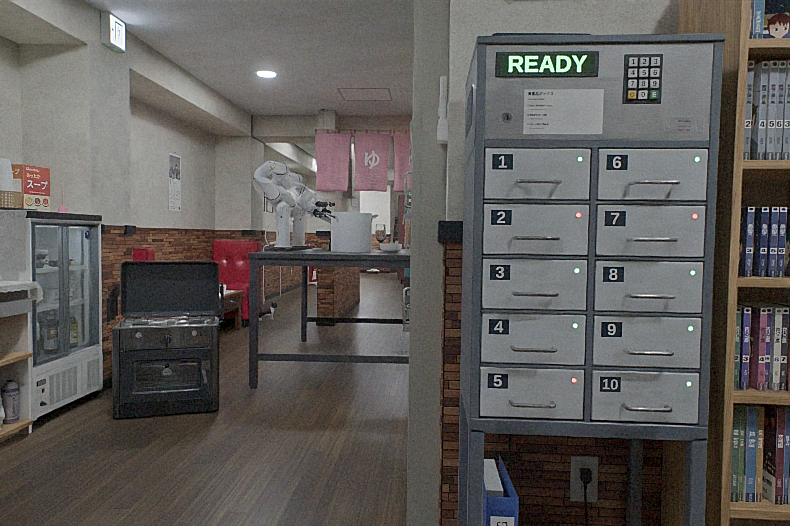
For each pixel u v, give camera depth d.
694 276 1.132
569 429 1.159
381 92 5.274
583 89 1.130
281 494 2.171
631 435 1.153
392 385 3.760
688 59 1.117
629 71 1.118
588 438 1.547
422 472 1.714
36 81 3.382
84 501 2.105
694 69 1.118
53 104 3.382
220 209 6.423
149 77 4.074
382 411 3.203
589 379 1.152
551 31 1.513
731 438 1.216
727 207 1.213
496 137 1.143
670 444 1.476
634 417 1.150
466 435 1.504
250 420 3.021
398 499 2.142
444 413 1.563
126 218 3.790
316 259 3.582
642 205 1.133
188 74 4.719
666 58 1.119
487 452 1.562
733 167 1.193
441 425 1.567
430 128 1.669
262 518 1.988
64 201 3.405
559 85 1.132
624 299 1.141
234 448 2.627
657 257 1.137
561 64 1.127
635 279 1.138
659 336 1.140
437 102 1.665
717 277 1.249
